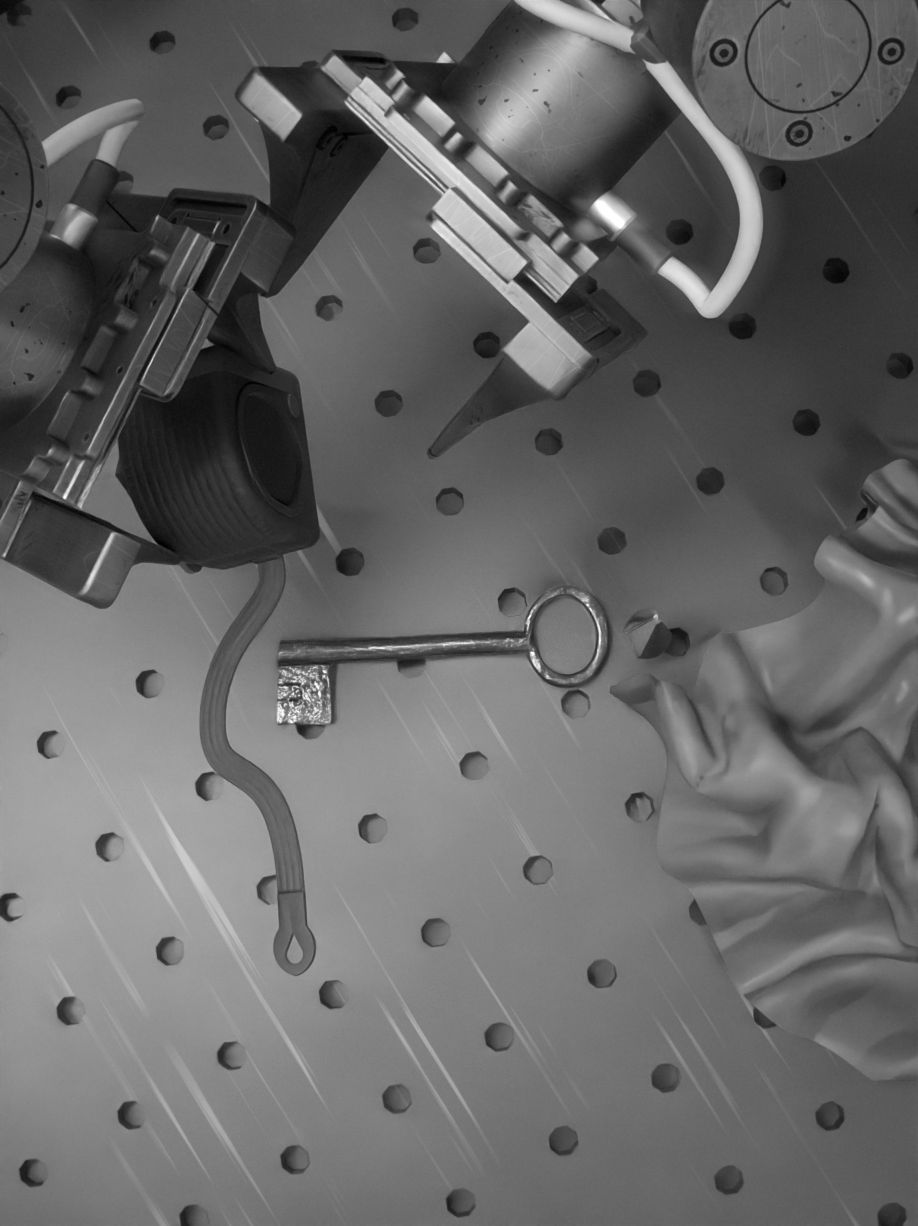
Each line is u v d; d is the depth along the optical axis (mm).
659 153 833
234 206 505
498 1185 770
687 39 424
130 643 806
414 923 787
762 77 427
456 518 811
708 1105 773
